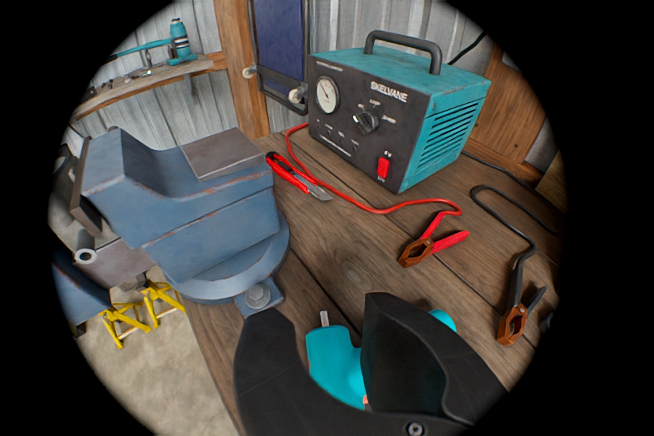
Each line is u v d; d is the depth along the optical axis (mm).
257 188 217
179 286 252
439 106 267
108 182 137
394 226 330
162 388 894
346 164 432
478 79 305
